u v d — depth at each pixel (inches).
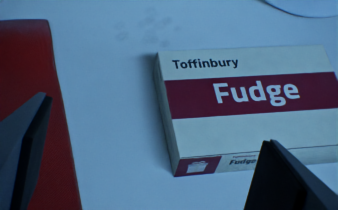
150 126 21.15
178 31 24.07
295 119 20.71
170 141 20.09
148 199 19.48
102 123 20.89
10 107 20.39
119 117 21.15
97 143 20.38
